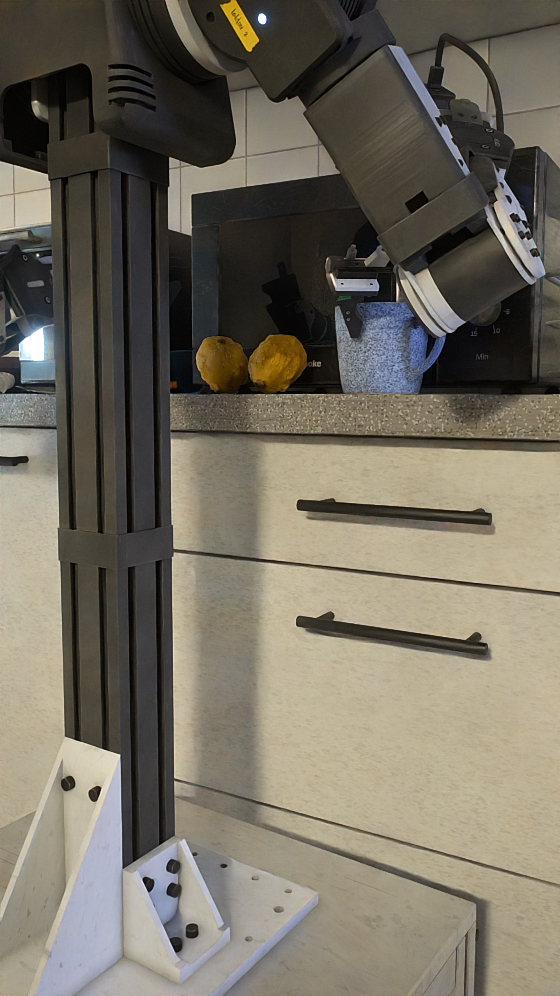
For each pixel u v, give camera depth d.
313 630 0.917
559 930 0.814
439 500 0.832
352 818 0.916
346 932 0.684
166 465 0.643
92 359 0.600
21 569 1.130
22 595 1.134
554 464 0.775
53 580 1.103
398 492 0.853
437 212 0.517
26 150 0.642
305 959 0.651
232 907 0.700
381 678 0.882
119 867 0.628
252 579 0.950
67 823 0.650
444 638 0.801
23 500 1.116
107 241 0.582
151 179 0.607
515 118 1.312
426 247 0.533
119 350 0.594
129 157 0.587
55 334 0.619
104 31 0.526
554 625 0.789
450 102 0.696
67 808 0.648
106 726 0.636
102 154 0.575
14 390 1.280
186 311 1.368
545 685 0.798
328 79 0.508
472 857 0.851
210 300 1.126
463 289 0.543
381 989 0.618
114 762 0.621
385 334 0.862
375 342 0.865
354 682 0.899
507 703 0.818
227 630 0.974
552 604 0.788
